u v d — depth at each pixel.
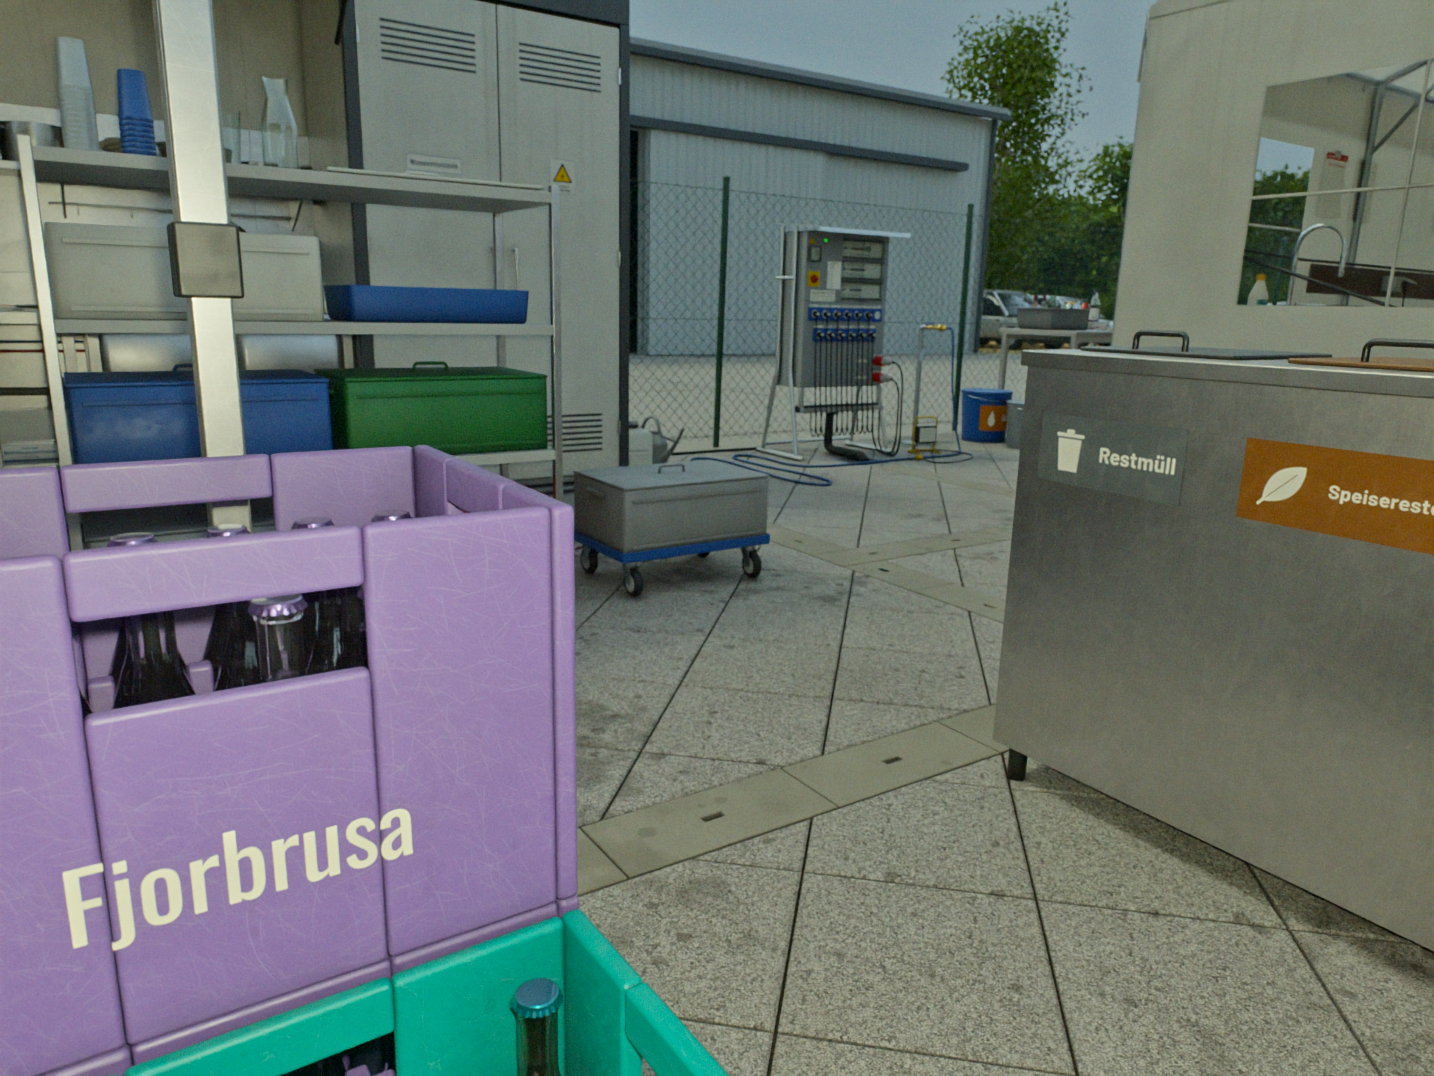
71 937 0.505
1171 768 1.744
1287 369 1.496
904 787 2.041
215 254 0.928
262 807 0.546
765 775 2.080
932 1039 1.339
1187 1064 1.305
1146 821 1.929
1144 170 3.900
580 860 1.747
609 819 1.887
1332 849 1.527
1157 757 1.765
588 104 4.684
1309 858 1.558
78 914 0.505
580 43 4.603
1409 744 1.420
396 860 0.597
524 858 0.647
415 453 0.839
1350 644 1.473
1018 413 7.054
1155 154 3.854
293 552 0.527
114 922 0.516
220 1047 0.538
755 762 2.144
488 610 0.597
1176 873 1.752
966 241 7.745
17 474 0.689
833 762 2.148
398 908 0.604
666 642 2.881
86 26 4.203
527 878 0.652
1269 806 1.603
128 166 2.286
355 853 0.581
